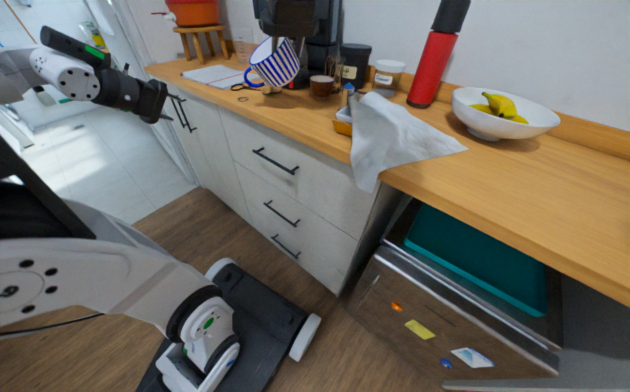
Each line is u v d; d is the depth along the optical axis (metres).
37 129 2.384
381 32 0.673
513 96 0.512
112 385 0.795
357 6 0.672
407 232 0.621
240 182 1.002
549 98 0.502
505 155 0.447
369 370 0.864
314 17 0.395
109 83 0.395
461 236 0.609
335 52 0.724
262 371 0.728
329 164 0.518
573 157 0.454
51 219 0.194
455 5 0.434
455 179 0.380
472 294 0.492
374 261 0.585
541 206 0.335
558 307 0.466
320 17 0.594
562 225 0.306
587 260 0.262
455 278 0.520
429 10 0.561
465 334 0.497
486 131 0.439
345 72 0.679
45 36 0.307
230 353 0.648
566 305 0.523
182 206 1.510
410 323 0.646
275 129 0.549
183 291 0.399
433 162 0.417
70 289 0.196
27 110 2.304
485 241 0.597
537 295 0.481
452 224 0.641
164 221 1.409
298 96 0.658
